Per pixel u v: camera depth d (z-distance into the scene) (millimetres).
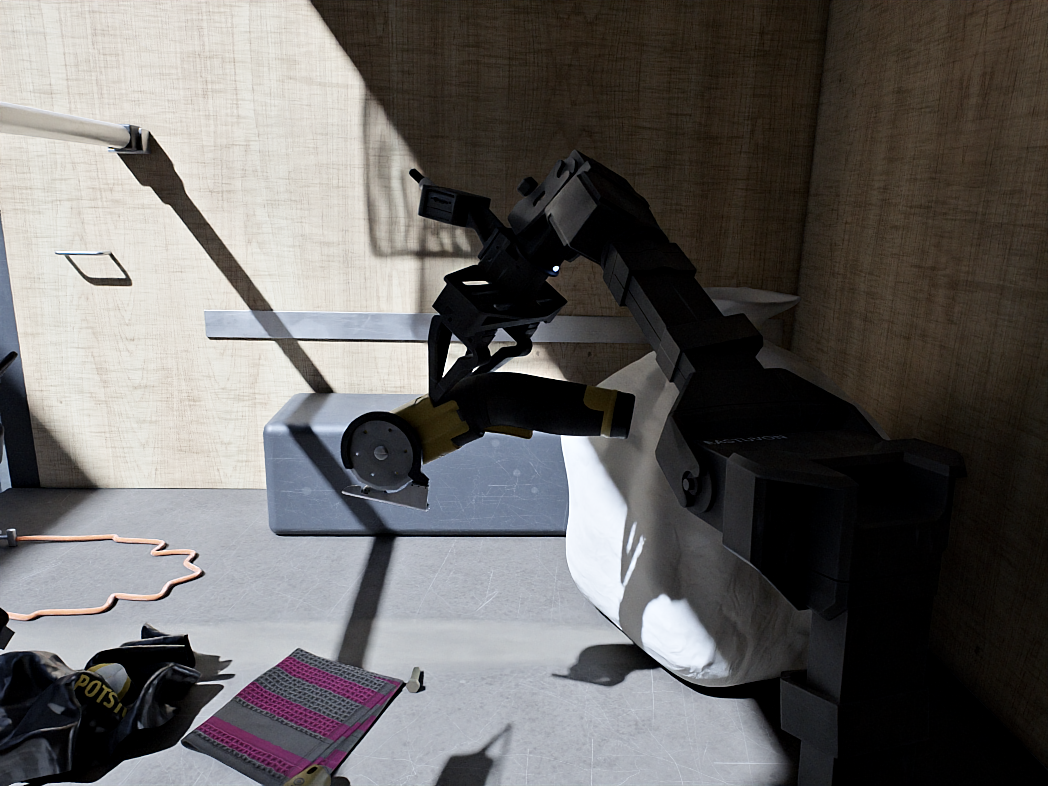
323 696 846
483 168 1329
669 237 1376
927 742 811
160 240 1332
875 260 1132
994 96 869
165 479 1446
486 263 600
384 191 1330
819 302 1319
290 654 920
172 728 804
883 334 1108
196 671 848
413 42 1271
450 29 1268
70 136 1069
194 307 1365
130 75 1261
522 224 573
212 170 1307
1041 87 795
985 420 880
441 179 1330
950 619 941
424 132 1309
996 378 862
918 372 1017
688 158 1342
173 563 1160
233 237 1337
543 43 1281
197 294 1360
